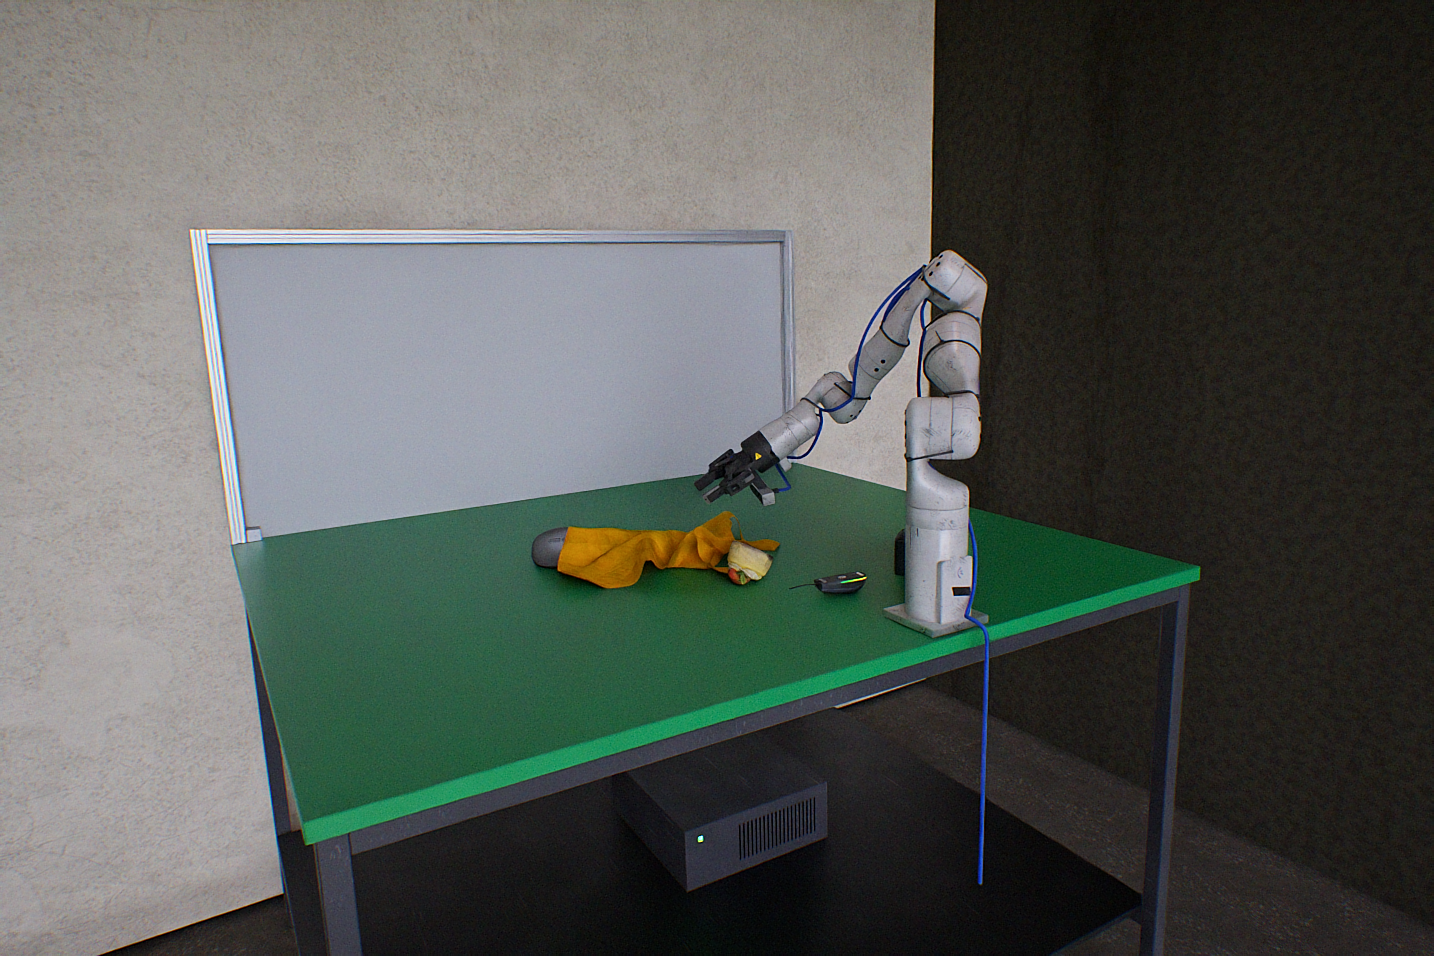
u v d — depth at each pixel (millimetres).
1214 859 2305
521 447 2302
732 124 2603
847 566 1702
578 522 2082
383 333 2097
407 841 2071
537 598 1577
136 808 2066
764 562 1601
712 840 1880
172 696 2071
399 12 2106
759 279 2572
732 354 2566
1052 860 1934
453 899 1868
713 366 2541
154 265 1931
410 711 1165
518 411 2284
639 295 2398
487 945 1734
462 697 1201
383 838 978
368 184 2126
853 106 2815
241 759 2167
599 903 1843
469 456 2240
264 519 2033
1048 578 1600
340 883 963
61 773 1980
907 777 2274
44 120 1800
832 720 2581
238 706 2147
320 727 1129
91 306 1884
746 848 1928
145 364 1949
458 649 1362
